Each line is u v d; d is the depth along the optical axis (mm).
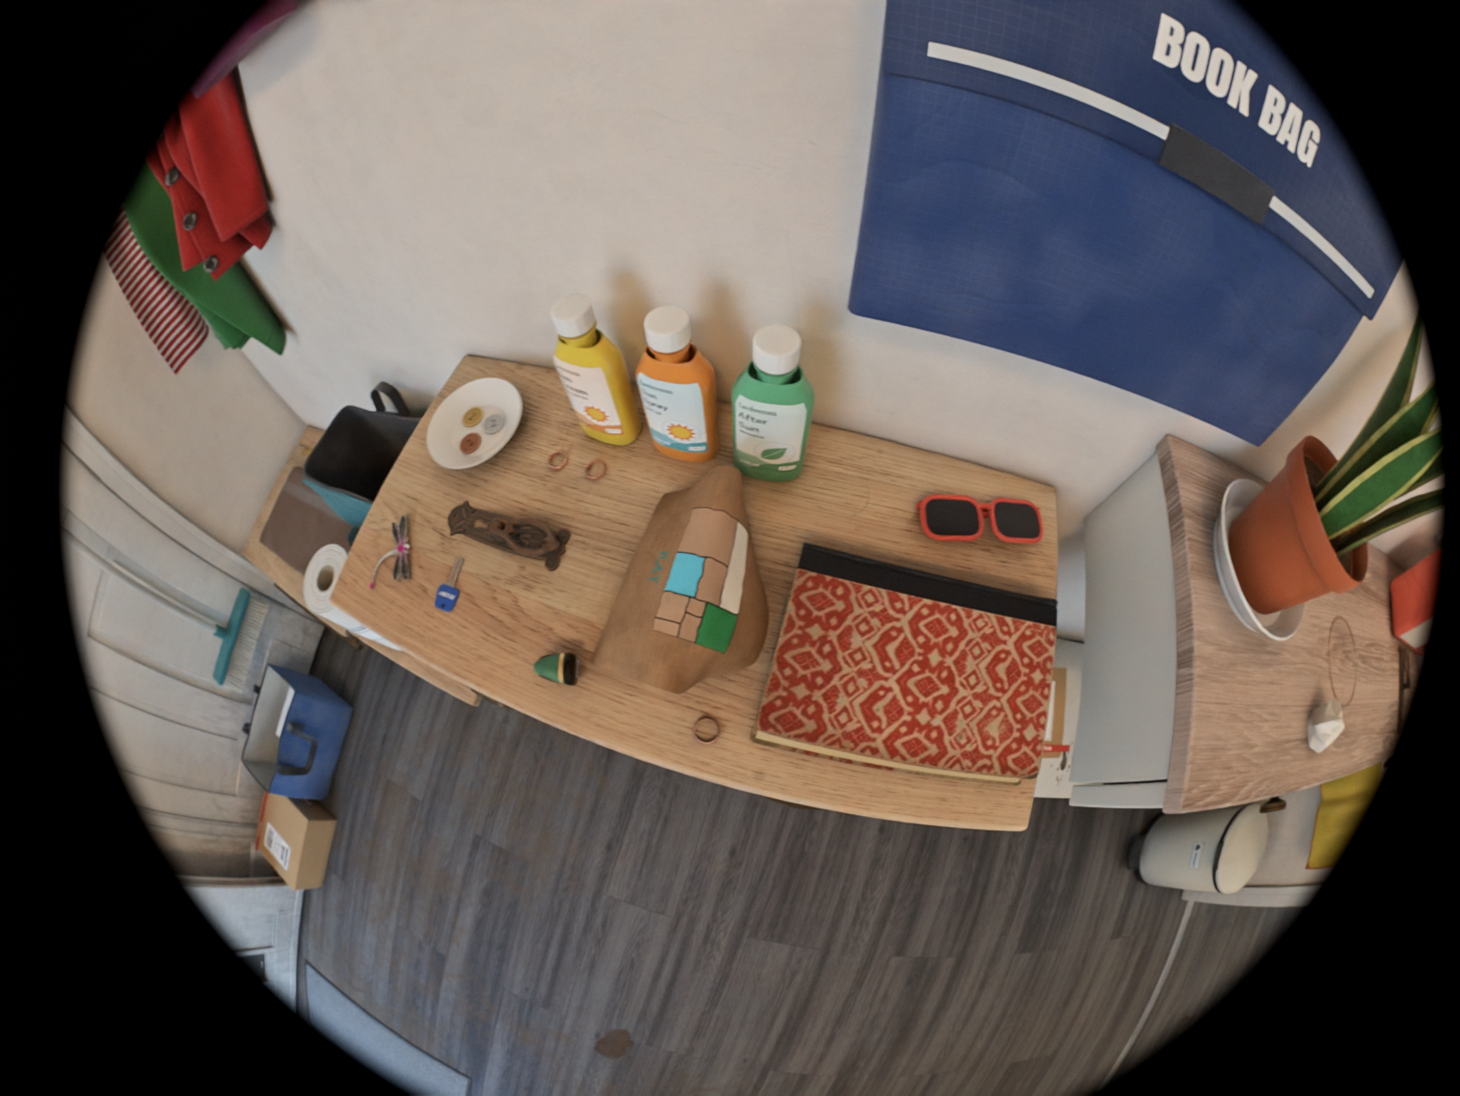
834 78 200
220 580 729
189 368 551
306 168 279
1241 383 172
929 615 348
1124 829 902
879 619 347
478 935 778
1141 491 365
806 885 915
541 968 755
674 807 1008
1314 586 175
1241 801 177
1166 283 155
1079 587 608
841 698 320
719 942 837
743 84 214
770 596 386
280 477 889
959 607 350
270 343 516
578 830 965
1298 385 148
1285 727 195
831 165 250
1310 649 222
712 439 416
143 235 190
